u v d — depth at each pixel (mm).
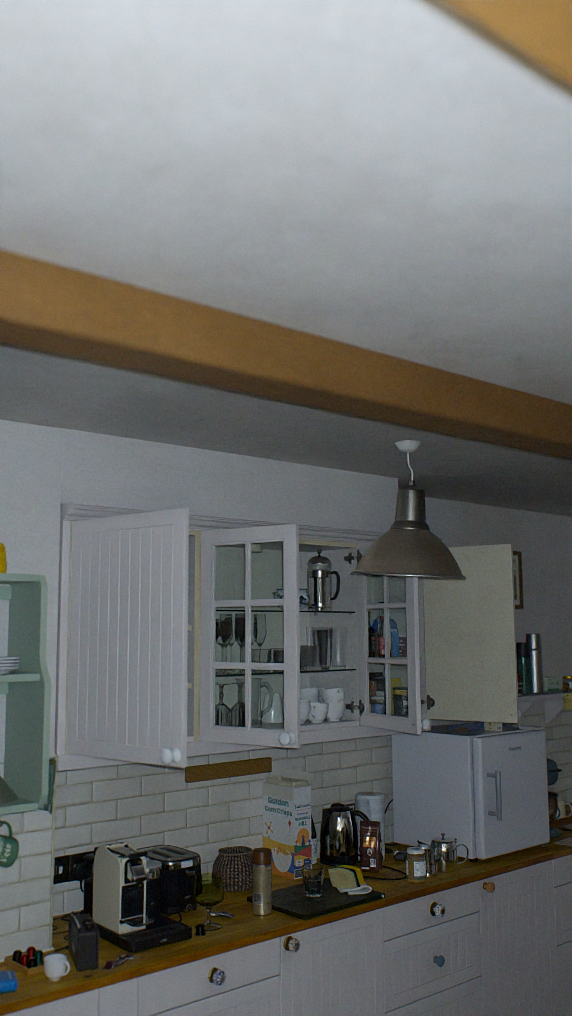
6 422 2884
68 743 2896
